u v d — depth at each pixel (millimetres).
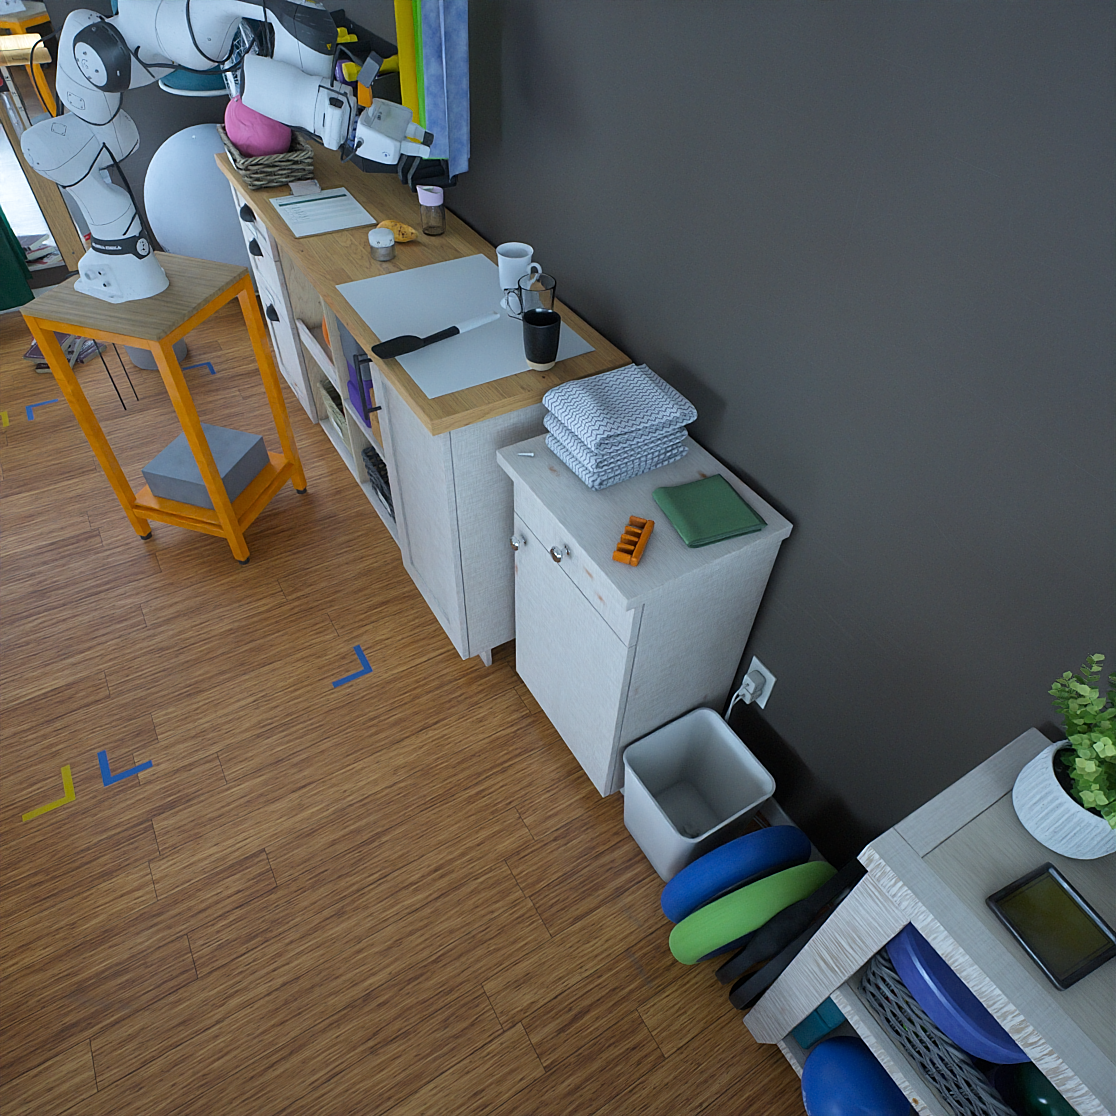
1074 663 971
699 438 1493
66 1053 1411
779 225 1130
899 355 1031
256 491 2307
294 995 1491
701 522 1296
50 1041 1423
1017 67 785
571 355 1571
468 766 1850
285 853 1686
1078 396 850
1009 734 1101
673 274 1382
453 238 1956
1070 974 800
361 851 1695
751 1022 1448
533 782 1827
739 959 1325
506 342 1599
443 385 1477
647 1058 1437
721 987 1527
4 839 1686
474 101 1781
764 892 1315
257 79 1216
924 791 1299
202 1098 1370
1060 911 846
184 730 1893
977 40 809
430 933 1579
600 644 1416
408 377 1494
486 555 1741
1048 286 836
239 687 1987
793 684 1517
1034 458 920
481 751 1880
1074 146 767
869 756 1393
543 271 1788
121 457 2631
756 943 1297
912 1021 1056
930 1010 955
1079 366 838
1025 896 856
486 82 1704
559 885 1657
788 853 1416
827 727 1471
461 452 1495
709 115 1171
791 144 1060
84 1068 1395
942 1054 969
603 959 1556
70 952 1531
